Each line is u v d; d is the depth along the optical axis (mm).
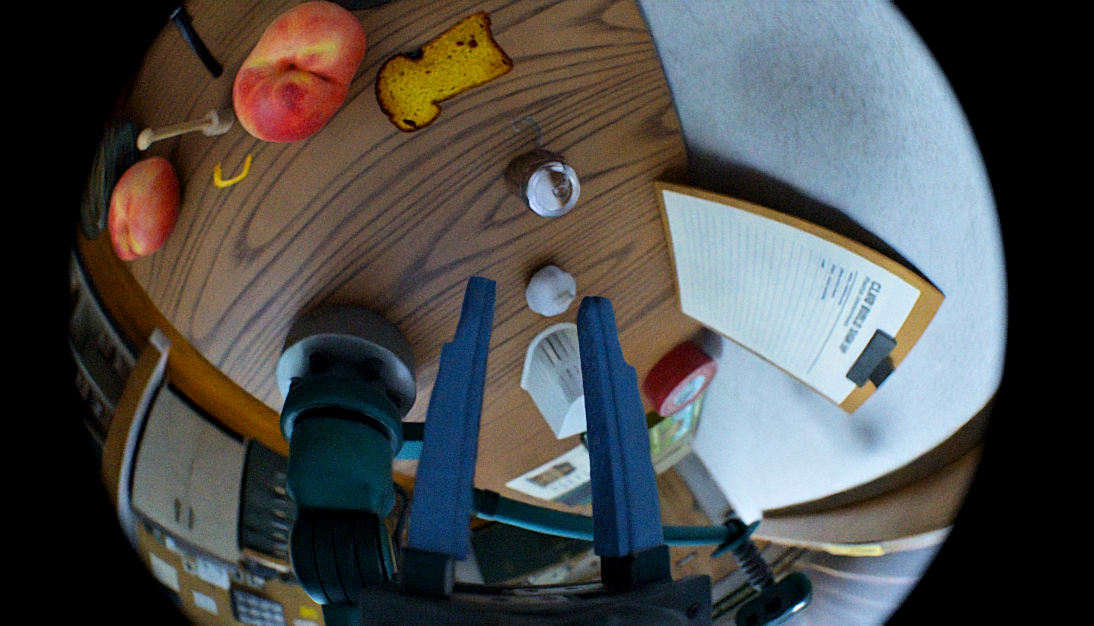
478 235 254
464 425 73
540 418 461
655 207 306
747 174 229
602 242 308
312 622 650
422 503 56
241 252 166
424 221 229
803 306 210
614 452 76
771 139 173
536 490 670
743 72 148
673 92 240
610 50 188
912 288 83
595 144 241
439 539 51
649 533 59
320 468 138
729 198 216
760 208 194
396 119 167
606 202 281
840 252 142
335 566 93
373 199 201
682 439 803
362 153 177
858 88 61
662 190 281
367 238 216
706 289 335
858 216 125
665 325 443
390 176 197
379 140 177
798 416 327
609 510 67
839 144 109
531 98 199
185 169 95
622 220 300
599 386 94
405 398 268
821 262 166
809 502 339
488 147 213
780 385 354
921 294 75
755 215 203
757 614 112
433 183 214
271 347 224
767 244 211
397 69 145
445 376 82
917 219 64
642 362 479
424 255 246
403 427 251
